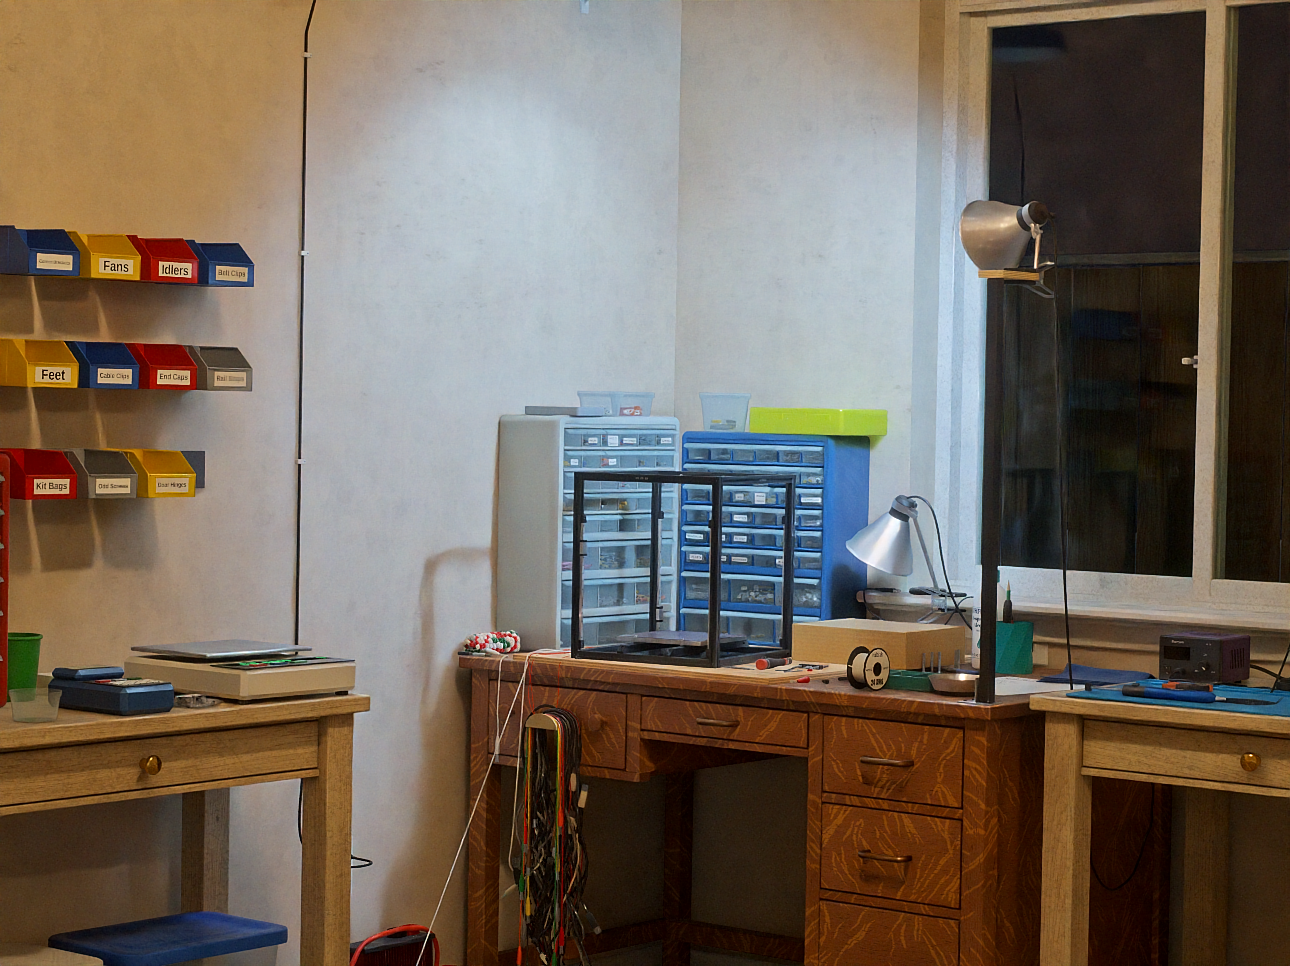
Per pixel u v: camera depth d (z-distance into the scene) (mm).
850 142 5684
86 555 4756
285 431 5104
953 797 4732
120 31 4776
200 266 4764
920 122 5591
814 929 4918
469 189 5463
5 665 4408
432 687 5428
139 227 4822
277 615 5104
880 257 5641
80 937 4599
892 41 5617
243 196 5006
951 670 5242
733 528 5655
